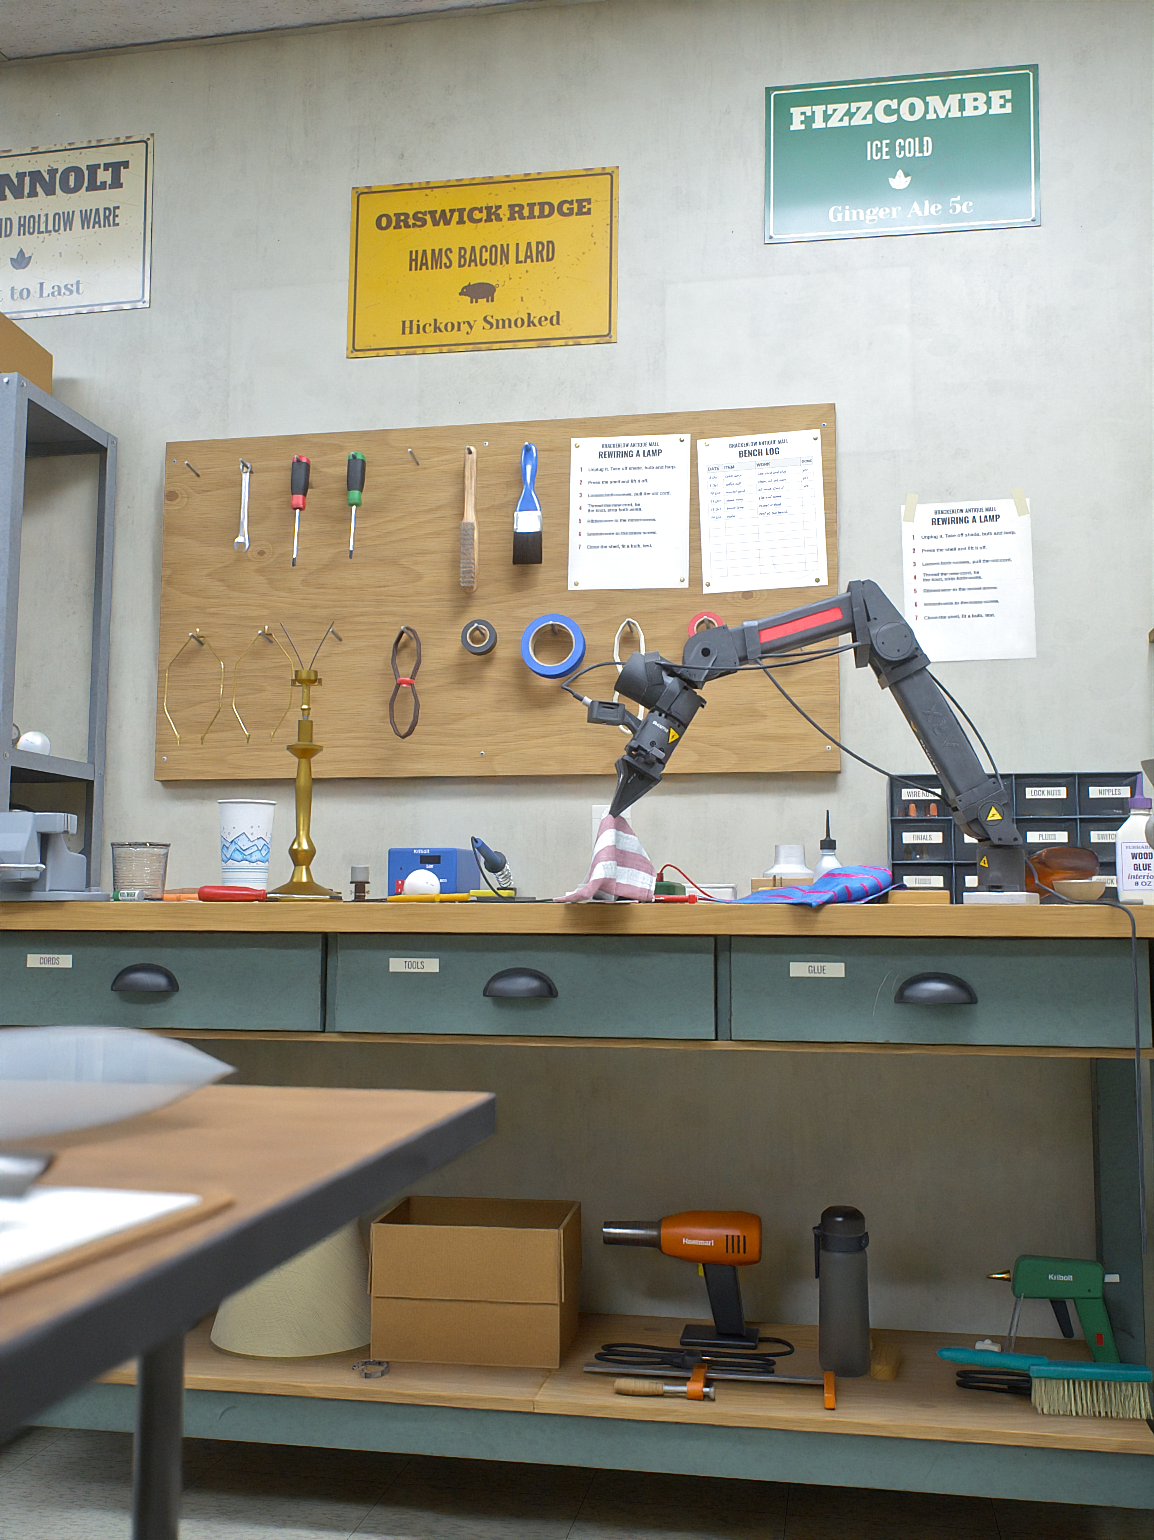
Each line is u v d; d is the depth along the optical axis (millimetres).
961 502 2514
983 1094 2406
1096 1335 2132
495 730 2594
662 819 2552
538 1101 2540
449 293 2728
